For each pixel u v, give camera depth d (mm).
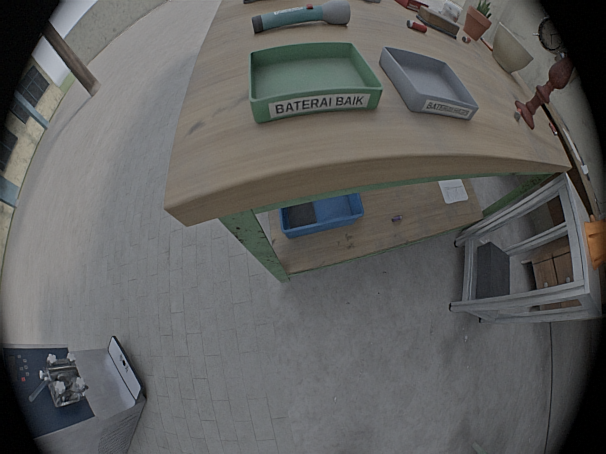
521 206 410
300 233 665
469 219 713
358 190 215
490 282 581
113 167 1130
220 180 125
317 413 703
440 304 806
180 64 1492
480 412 606
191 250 914
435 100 128
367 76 138
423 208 727
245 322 824
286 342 791
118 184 1070
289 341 792
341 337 792
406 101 143
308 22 201
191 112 148
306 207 707
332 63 159
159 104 1294
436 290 826
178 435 652
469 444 555
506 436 495
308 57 157
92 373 466
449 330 767
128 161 1125
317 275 864
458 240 850
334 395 724
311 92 120
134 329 797
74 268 890
